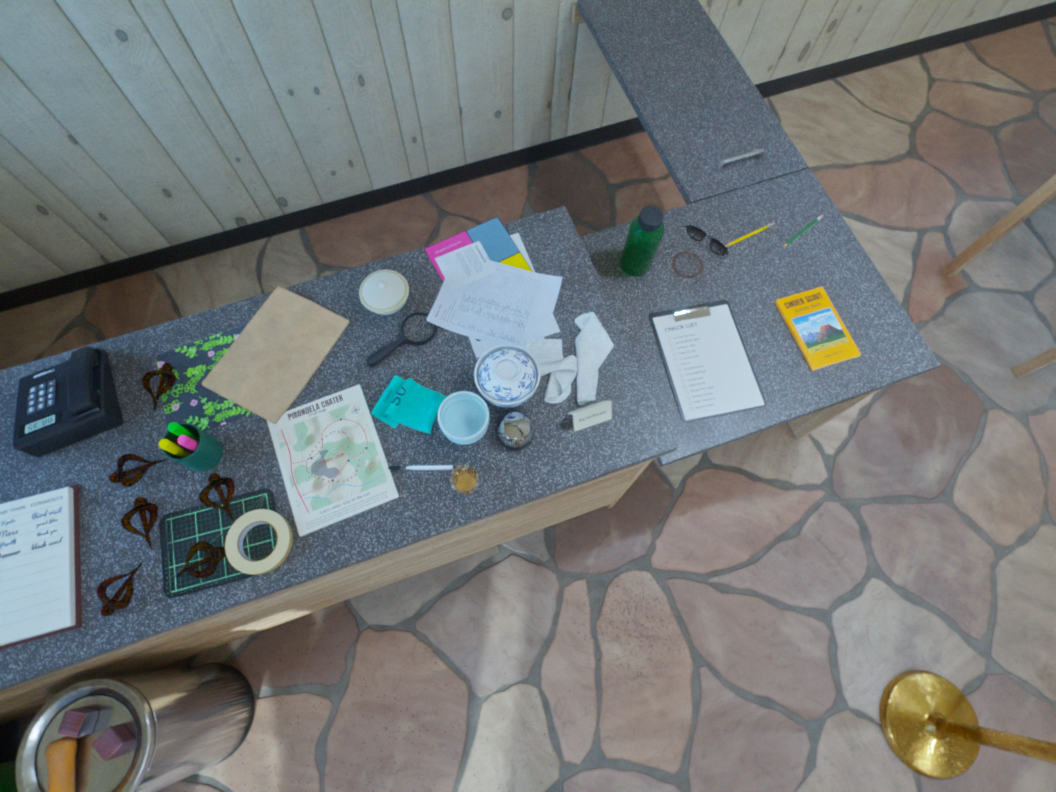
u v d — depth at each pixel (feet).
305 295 4.765
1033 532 7.137
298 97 6.767
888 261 8.466
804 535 7.097
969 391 7.767
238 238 8.381
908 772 6.236
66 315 8.076
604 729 6.359
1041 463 7.440
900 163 9.091
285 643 6.639
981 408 7.684
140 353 4.576
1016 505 7.241
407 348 4.605
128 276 8.295
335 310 4.719
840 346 5.176
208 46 5.935
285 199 8.052
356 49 6.491
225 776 6.184
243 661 6.571
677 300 5.371
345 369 4.539
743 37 8.257
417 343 4.580
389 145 7.832
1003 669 6.601
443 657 6.608
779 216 5.704
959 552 7.038
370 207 8.718
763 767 6.244
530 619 6.744
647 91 6.257
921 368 5.148
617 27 6.589
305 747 6.282
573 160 9.071
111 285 8.245
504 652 6.621
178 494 4.192
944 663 6.610
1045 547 7.065
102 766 4.541
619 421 4.406
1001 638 6.706
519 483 4.236
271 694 6.466
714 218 5.691
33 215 6.961
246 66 6.246
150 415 4.398
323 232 8.578
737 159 5.804
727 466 7.400
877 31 9.080
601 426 4.391
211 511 4.144
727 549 7.033
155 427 4.366
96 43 5.567
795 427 7.463
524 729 6.354
